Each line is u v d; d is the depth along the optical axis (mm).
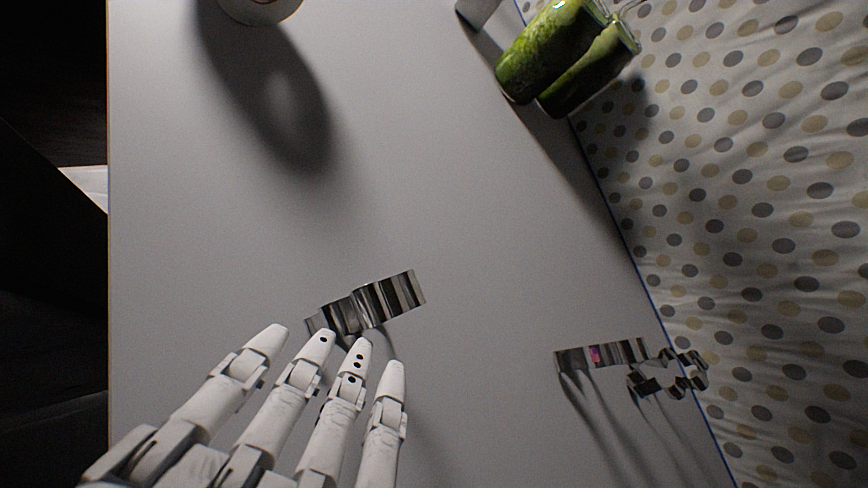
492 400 298
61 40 868
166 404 173
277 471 189
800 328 442
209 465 81
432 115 411
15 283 182
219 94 256
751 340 481
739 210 483
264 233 236
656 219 568
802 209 435
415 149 367
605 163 631
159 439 82
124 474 74
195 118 238
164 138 221
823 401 430
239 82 270
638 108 581
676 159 541
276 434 99
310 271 245
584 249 513
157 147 216
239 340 202
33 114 778
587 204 585
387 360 254
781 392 460
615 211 621
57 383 277
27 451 373
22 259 188
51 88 817
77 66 867
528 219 451
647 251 582
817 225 425
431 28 494
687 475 440
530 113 589
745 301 484
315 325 218
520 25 740
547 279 423
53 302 217
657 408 461
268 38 305
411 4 486
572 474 321
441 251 331
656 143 562
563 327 404
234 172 240
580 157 650
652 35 558
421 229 327
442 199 362
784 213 448
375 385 241
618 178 614
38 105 790
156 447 80
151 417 168
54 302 218
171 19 256
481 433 278
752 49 464
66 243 233
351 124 325
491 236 388
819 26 415
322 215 268
